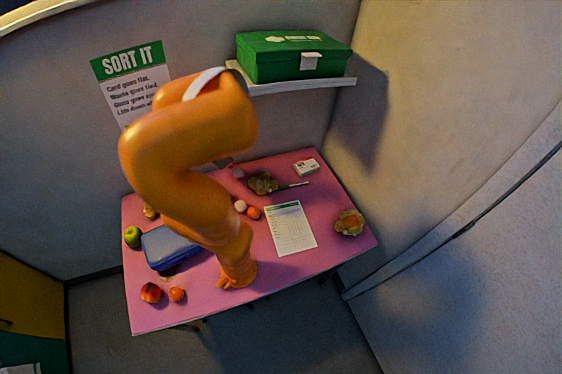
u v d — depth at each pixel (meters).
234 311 1.265
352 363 1.115
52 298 0.927
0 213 0.548
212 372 1.028
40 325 0.748
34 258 0.821
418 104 0.559
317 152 1.088
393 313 0.903
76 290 1.153
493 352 0.429
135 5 0.386
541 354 0.289
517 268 0.371
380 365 1.091
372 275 0.986
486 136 0.400
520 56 0.270
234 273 0.594
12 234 0.646
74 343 0.947
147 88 0.571
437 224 0.603
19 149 0.460
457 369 0.561
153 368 0.983
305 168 0.978
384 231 0.860
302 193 0.931
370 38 0.629
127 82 0.526
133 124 0.223
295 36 0.551
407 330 0.822
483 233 0.458
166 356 1.041
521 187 0.345
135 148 0.214
